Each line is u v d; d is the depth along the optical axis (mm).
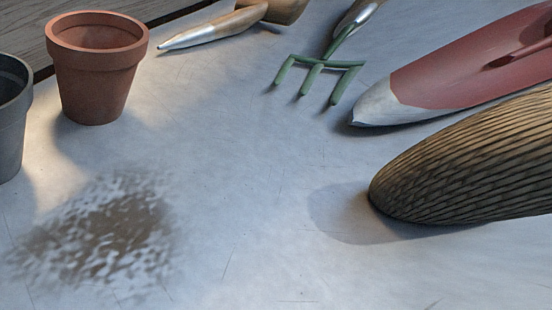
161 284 295
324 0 569
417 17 497
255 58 489
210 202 340
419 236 310
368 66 460
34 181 364
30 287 299
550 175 273
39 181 364
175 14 636
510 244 302
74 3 432
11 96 349
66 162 376
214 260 305
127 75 357
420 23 489
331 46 461
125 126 404
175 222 329
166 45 477
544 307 275
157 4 533
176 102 425
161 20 619
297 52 498
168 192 348
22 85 330
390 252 302
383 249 304
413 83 409
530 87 397
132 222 329
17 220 338
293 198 340
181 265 304
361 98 394
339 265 297
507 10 468
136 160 374
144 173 363
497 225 313
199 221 328
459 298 277
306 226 321
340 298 279
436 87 410
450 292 280
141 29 351
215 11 582
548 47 419
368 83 441
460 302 276
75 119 406
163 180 357
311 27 533
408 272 290
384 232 314
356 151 375
